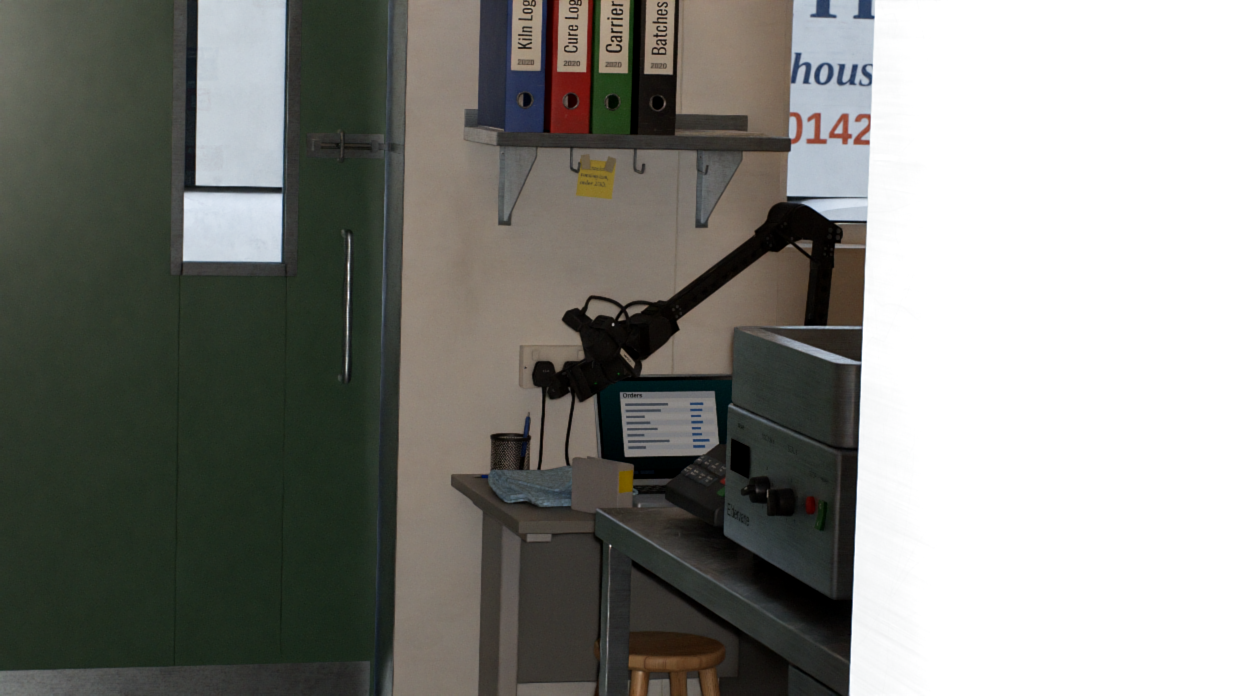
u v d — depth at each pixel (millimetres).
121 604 6157
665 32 5857
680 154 6202
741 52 6213
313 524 6245
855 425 3822
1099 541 502
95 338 6087
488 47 5958
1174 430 503
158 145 6080
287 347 6192
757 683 6056
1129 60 494
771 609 3905
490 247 6116
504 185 6108
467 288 6113
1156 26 495
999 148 489
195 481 6171
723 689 6278
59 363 6073
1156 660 507
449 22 6046
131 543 6149
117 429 6118
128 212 6078
